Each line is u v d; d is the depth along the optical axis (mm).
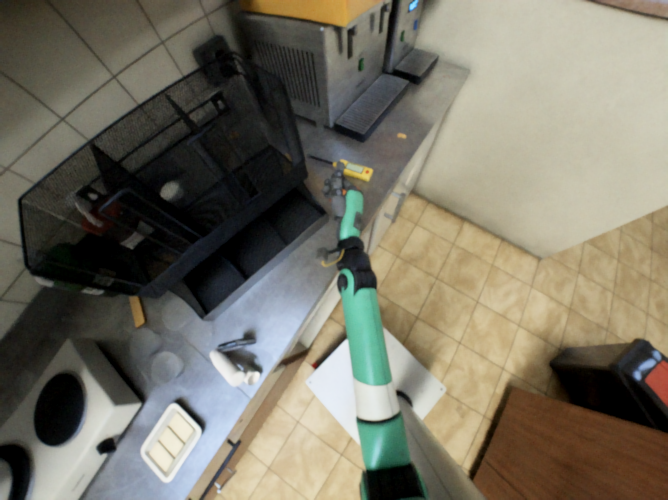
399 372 964
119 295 528
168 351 474
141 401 435
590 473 556
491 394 1157
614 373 791
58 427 343
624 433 536
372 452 308
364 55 602
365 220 572
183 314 504
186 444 401
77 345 424
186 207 450
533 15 563
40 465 326
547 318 1283
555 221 1130
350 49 509
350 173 608
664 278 1318
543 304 1315
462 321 1308
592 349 1026
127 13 352
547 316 1287
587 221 1009
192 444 392
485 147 1041
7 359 427
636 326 1221
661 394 686
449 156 1207
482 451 1058
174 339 483
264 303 506
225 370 401
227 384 446
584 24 512
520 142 921
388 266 1455
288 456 1096
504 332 1271
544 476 676
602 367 857
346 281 418
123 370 460
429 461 433
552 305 1309
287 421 1159
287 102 298
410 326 1314
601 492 505
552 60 628
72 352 406
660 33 445
